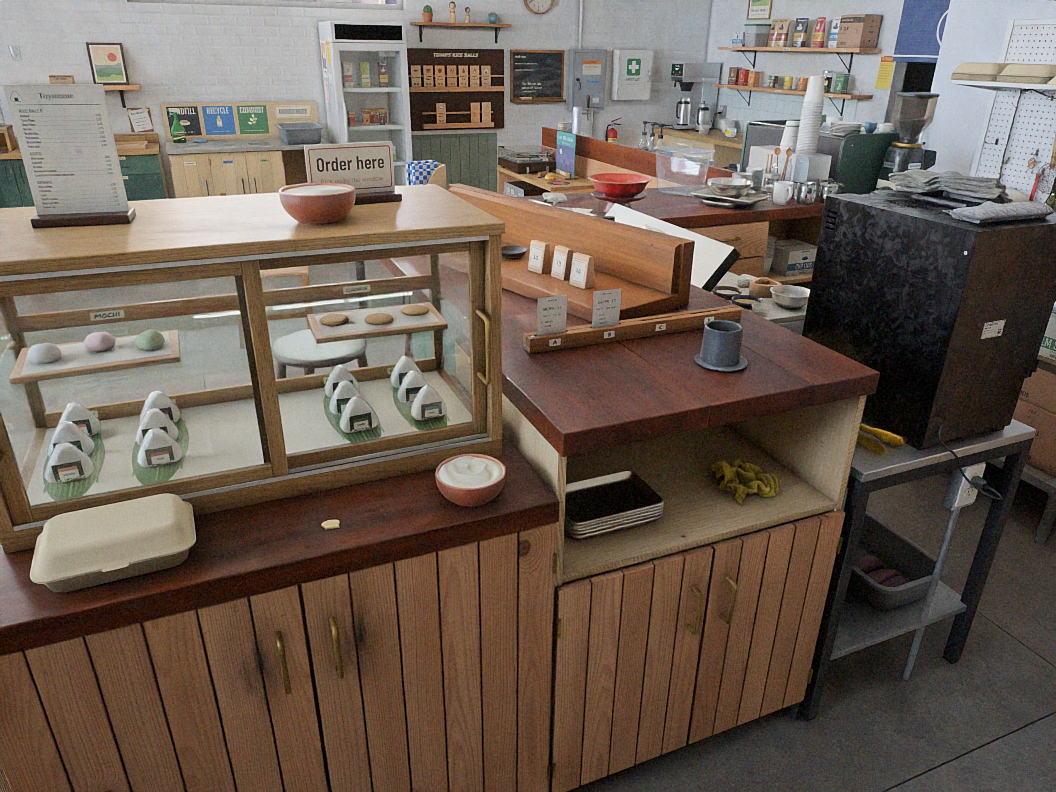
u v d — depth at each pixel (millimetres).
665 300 1964
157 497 1257
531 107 7388
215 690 1278
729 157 7236
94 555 1141
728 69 7628
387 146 1494
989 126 3512
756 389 1537
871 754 1994
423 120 7017
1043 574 2691
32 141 1239
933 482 3254
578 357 1682
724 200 3269
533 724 1634
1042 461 2845
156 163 5883
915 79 9116
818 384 1565
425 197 1560
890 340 1876
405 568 1333
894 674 2251
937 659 2309
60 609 1122
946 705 2147
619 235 2077
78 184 1283
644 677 1724
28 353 1288
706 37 7828
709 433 2091
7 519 1220
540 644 1545
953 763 1972
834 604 1911
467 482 1364
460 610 1423
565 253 2063
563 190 5488
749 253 3307
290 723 1368
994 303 1733
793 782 1915
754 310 2442
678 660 1747
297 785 1434
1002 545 2846
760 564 1727
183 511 1253
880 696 2174
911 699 2165
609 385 1545
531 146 7544
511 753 1643
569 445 1367
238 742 1339
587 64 7339
